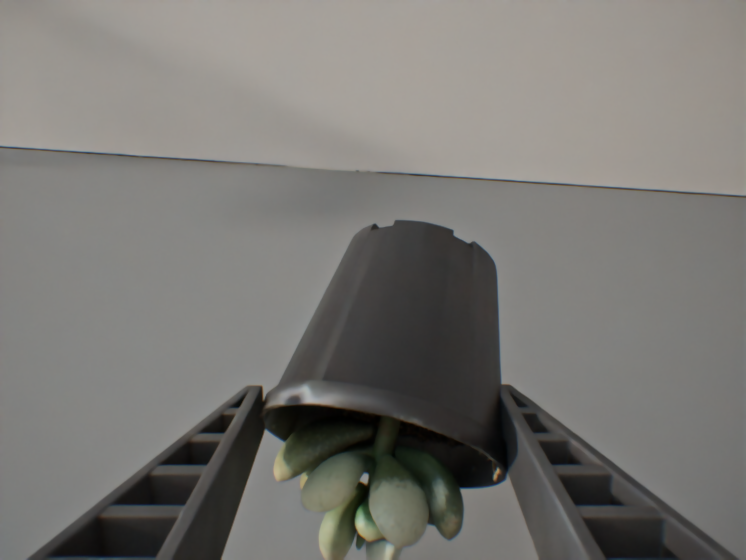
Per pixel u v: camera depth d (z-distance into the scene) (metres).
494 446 0.130
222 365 0.287
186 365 0.286
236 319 0.315
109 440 0.248
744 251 0.385
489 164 0.455
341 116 0.445
